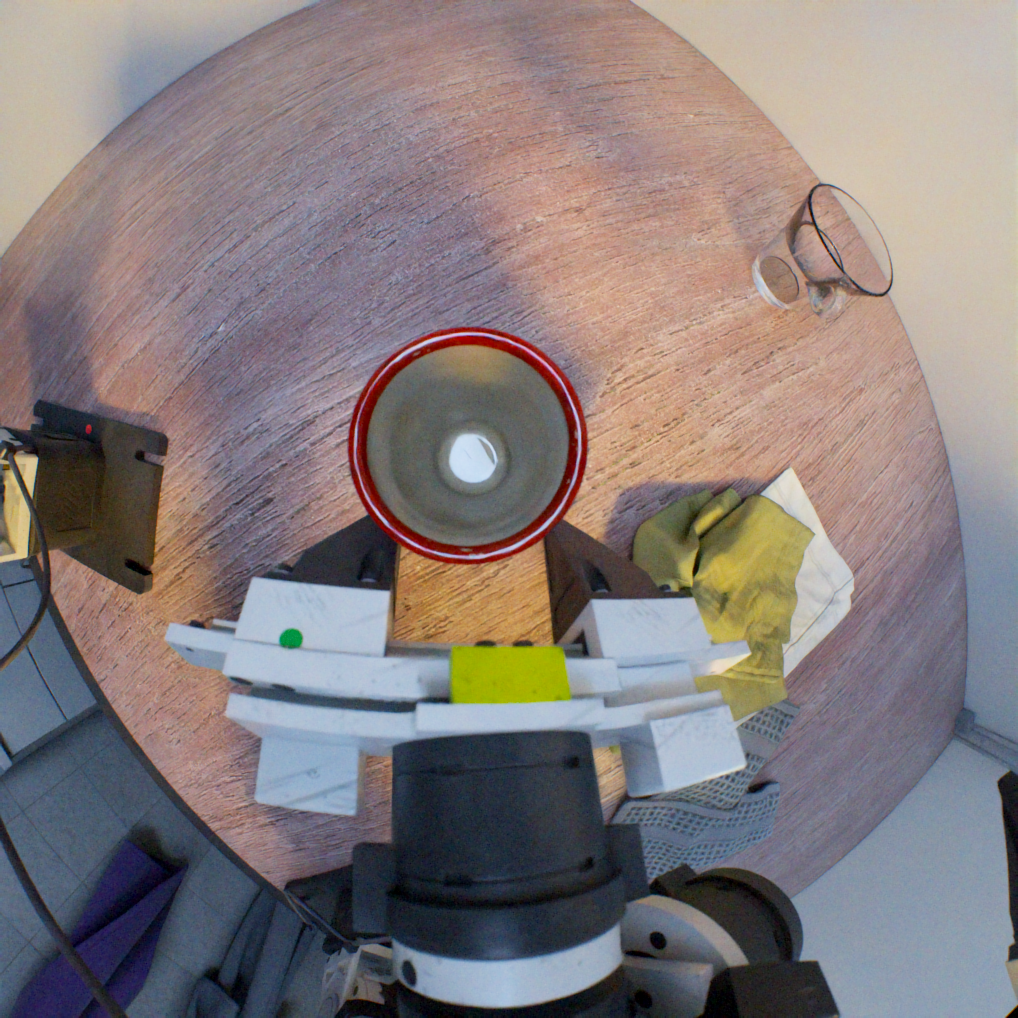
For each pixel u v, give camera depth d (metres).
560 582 0.147
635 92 0.228
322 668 0.086
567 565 0.142
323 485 0.234
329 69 0.209
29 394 0.206
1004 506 0.206
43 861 0.225
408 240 0.228
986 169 0.085
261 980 0.356
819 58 0.138
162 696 0.233
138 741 0.233
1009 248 0.105
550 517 0.125
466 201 0.228
